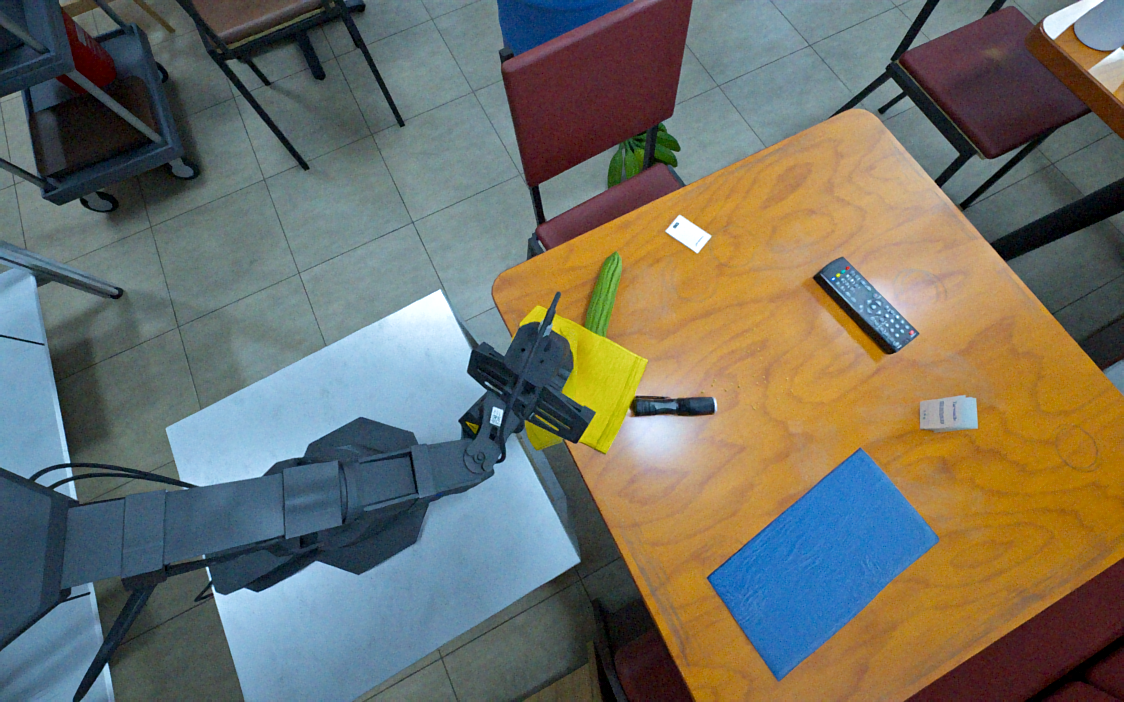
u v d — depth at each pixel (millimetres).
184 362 1412
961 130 1083
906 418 583
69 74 1155
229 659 1178
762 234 663
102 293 1435
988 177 1529
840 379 599
